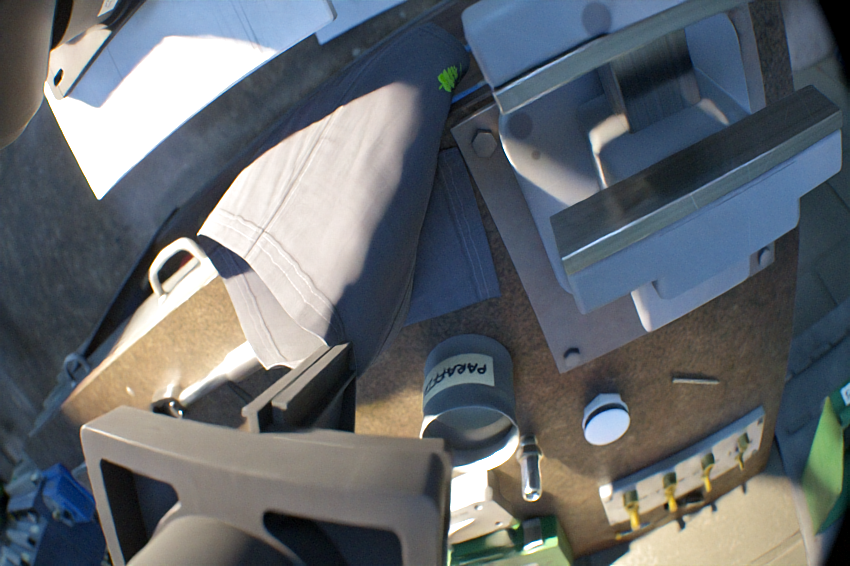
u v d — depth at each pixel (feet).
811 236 1.947
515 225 0.924
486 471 1.430
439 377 1.074
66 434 1.831
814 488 1.099
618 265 0.465
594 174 0.789
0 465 11.109
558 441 1.355
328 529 0.324
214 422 1.470
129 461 0.300
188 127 3.914
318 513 0.274
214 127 3.911
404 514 0.265
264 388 1.323
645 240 0.445
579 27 0.333
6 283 5.519
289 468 0.290
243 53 0.725
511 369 1.144
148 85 0.757
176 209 4.437
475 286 1.033
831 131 0.312
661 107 0.549
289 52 3.494
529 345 1.133
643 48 0.506
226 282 1.069
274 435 0.368
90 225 4.659
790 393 1.574
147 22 0.680
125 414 0.346
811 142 0.330
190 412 1.377
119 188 4.337
